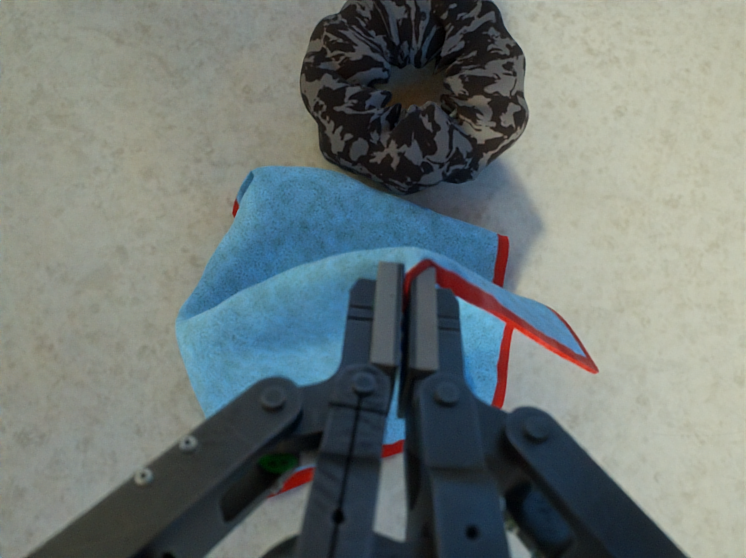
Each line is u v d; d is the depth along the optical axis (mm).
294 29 278
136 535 89
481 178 263
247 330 198
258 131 267
